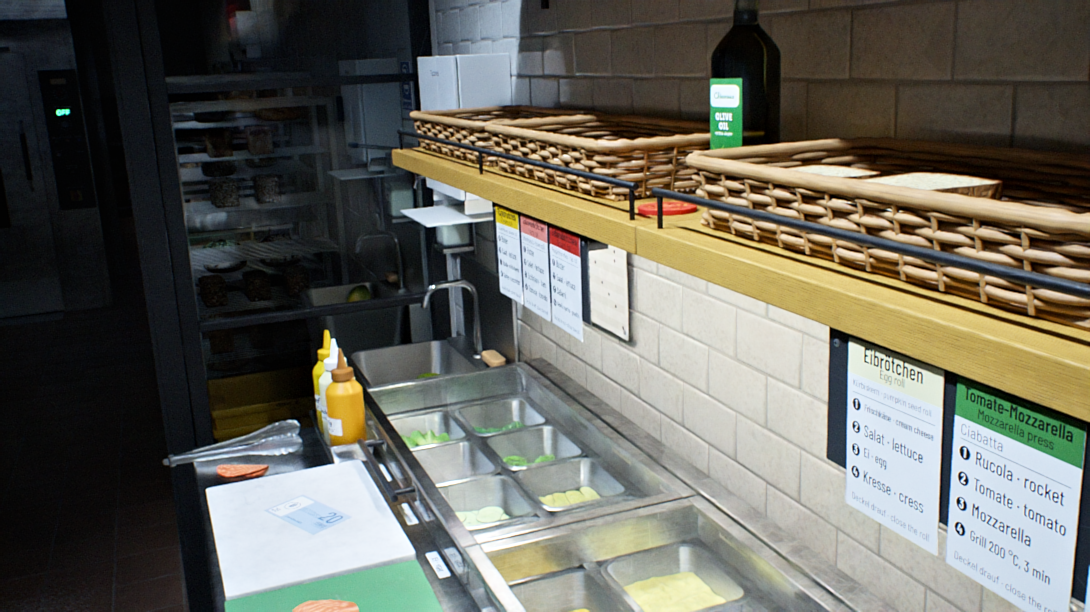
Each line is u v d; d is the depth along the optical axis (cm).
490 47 219.8
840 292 69.4
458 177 152.5
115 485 398.7
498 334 237.0
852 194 71.5
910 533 66.6
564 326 120.5
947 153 92.6
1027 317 60.7
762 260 79.8
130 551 343.5
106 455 430.6
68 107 665.9
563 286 119.1
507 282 138.6
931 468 63.9
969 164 95.7
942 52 96.9
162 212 245.3
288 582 136.2
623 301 168.3
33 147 658.1
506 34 209.0
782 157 99.2
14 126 651.6
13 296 672.0
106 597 314.3
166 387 254.3
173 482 259.9
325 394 177.7
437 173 163.5
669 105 148.2
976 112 93.9
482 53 225.3
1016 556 58.2
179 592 315.3
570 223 113.3
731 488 145.6
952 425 61.9
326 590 133.5
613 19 161.8
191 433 259.0
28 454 435.6
